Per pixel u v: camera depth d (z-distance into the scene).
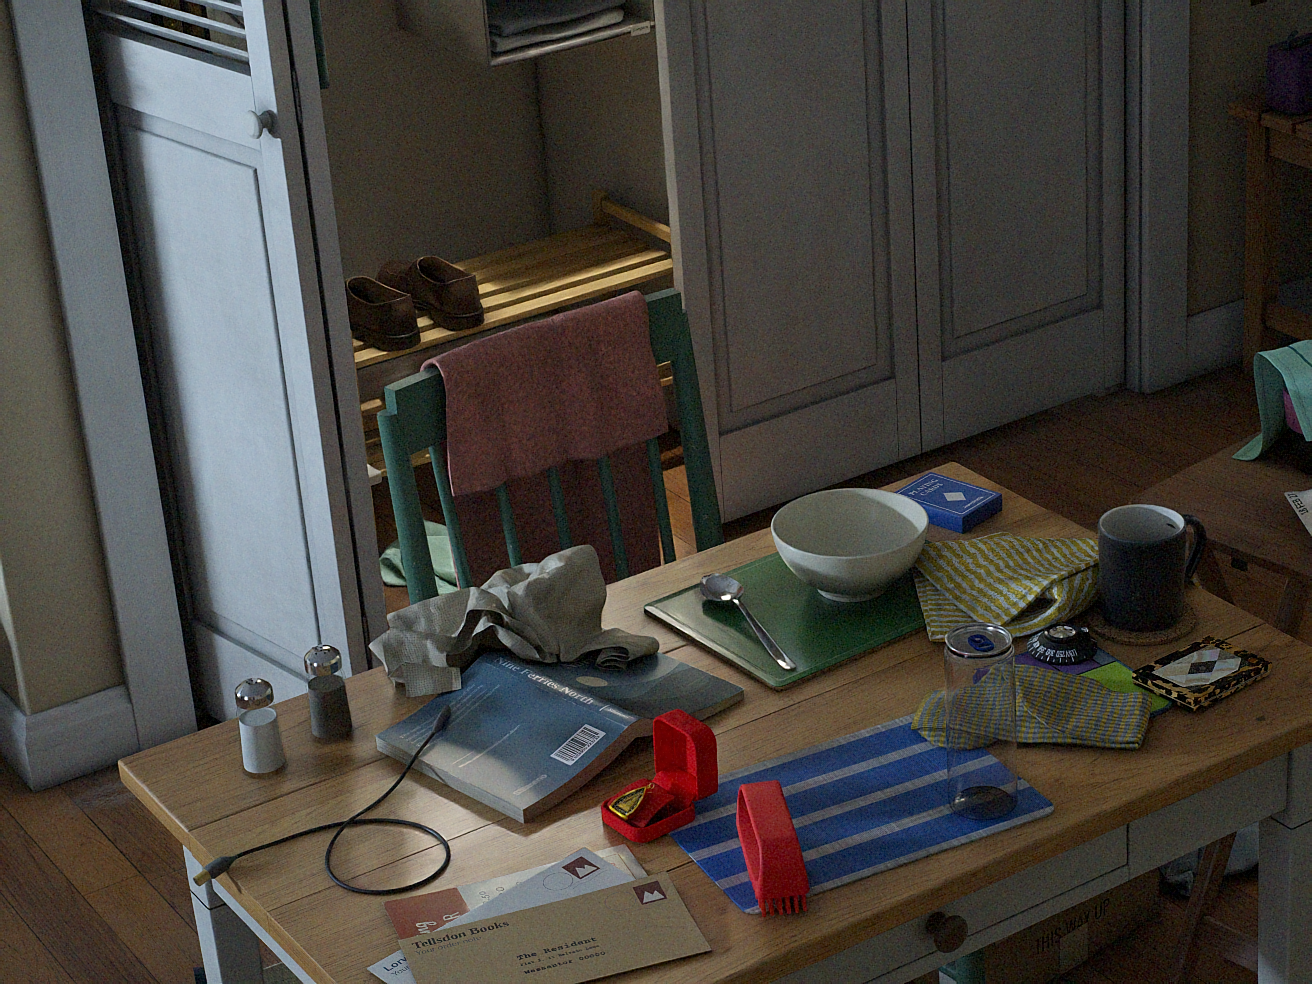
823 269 4.514
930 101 4.513
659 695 2.596
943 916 2.387
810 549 2.801
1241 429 4.781
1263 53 4.838
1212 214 4.898
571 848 2.404
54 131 3.686
